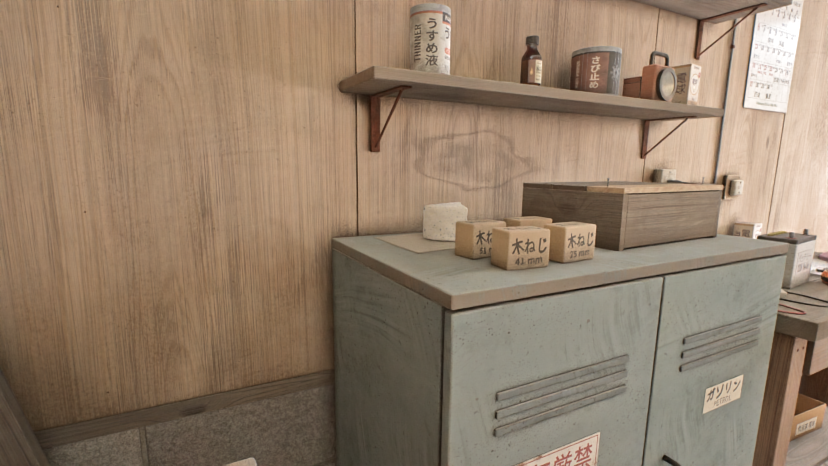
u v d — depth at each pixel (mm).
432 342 558
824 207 1957
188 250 781
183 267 782
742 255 805
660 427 767
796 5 1579
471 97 905
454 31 958
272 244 848
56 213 687
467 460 563
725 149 1519
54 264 695
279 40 797
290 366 904
